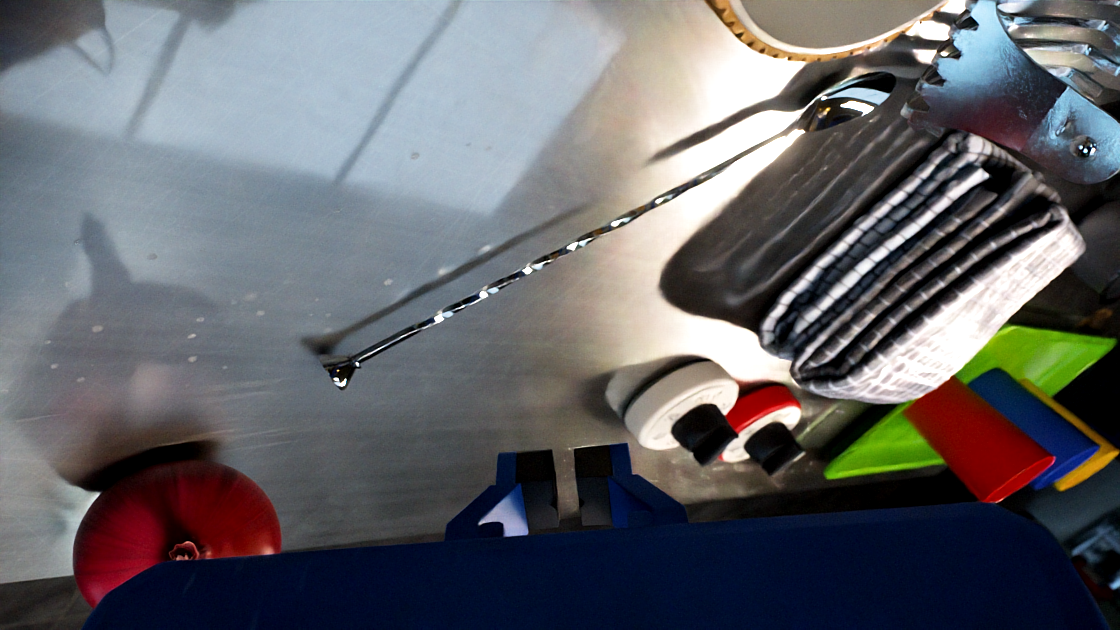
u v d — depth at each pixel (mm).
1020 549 189
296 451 445
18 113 252
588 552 201
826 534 199
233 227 319
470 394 481
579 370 518
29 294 300
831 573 188
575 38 326
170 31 254
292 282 354
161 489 374
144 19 248
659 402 564
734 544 199
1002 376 906
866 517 203
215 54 266
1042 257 553
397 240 364
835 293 535
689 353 568
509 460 251
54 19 237
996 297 558
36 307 305
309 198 325
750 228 486
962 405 810
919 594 181
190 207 304
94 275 307
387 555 207
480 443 529
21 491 373
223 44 265
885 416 822
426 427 486
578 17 320
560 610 187
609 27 330
